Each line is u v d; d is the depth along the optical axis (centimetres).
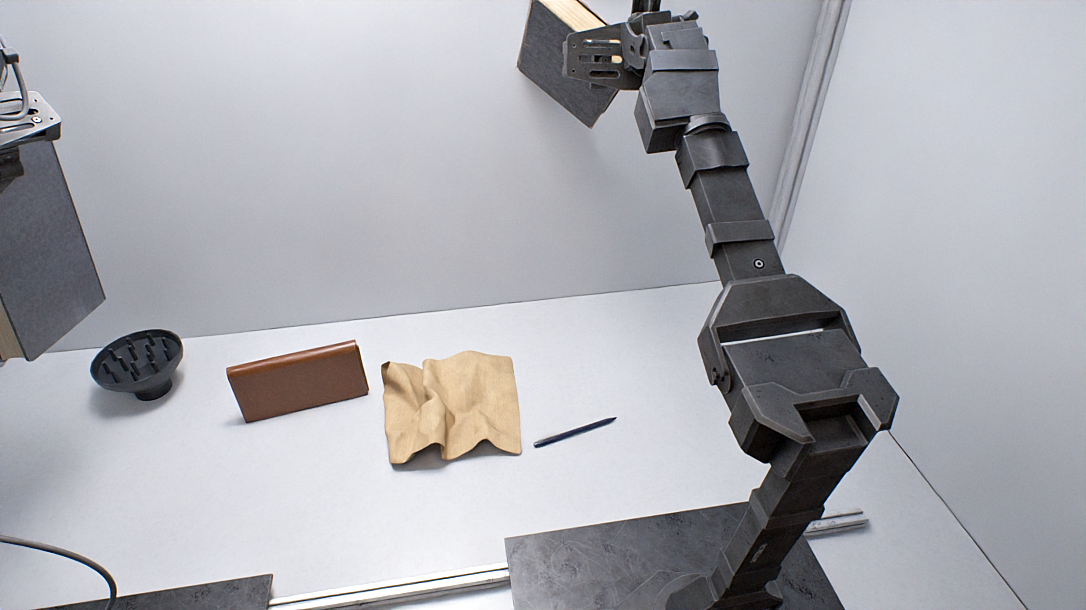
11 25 83.5
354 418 101.9
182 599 76.3
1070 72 64.9
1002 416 77.5
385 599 77.9
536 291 124.2
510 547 81.1
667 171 112.6
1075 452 68.7
